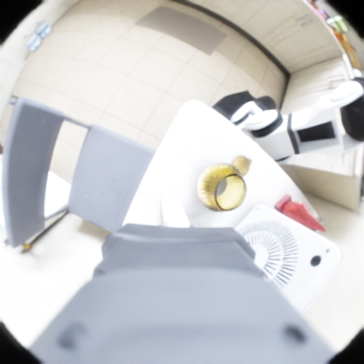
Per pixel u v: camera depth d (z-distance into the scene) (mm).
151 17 619
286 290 110
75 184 433
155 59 774
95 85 725
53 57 492
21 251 210
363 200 355
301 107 722
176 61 810
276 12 303
